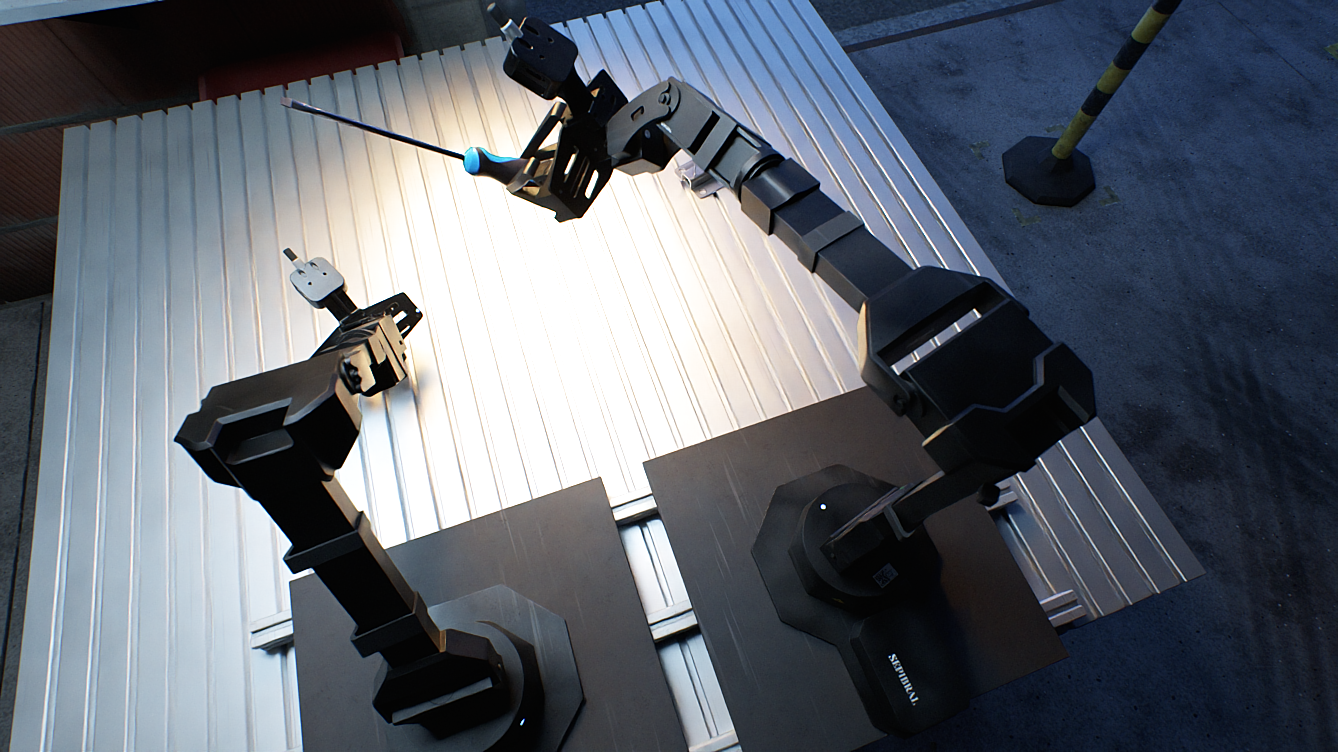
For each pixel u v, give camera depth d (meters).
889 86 2.269
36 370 1.762
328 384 0.418
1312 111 2.221
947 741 1.383
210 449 0.391
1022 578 0.756
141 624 0.762
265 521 0.816
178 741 0.710
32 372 1.756
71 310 0.951
